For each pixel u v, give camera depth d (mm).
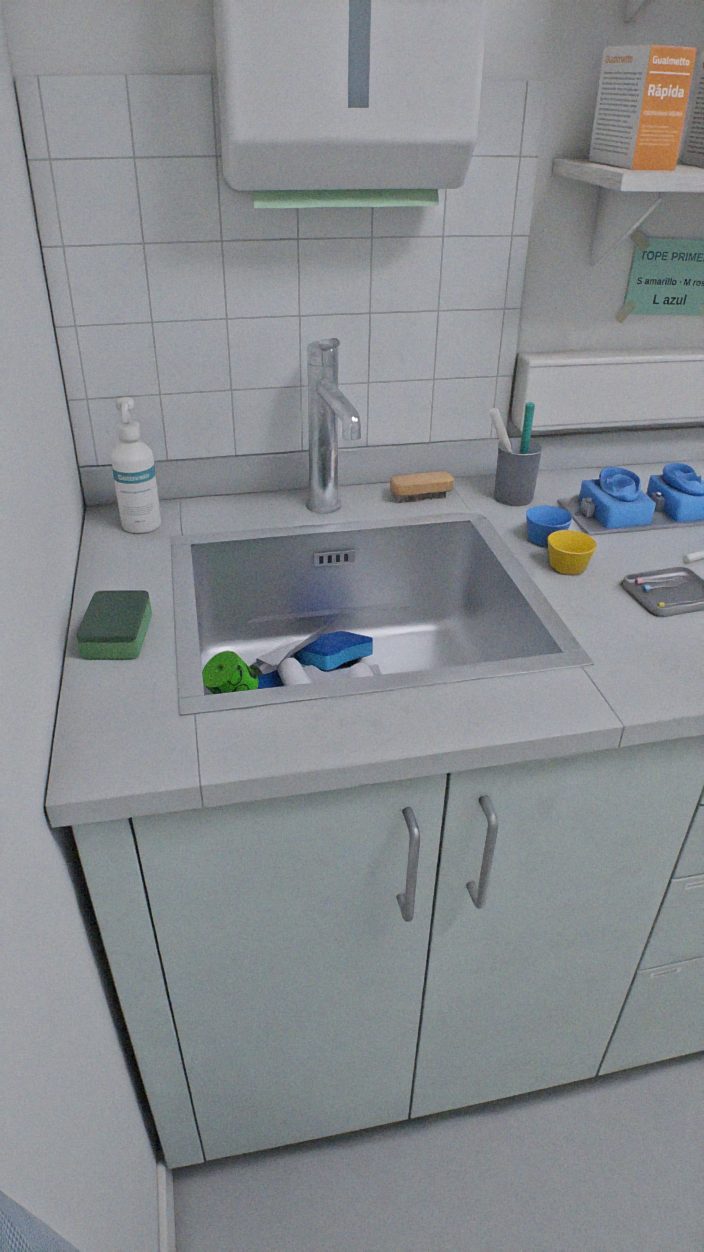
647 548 1125
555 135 1069
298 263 1085
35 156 954
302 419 1207
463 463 1297
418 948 984
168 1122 1097
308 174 935
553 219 1130
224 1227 1196
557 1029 1176
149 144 973
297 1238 1186
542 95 1031
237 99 856
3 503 694
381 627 1254
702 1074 1397
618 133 974
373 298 1131
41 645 794
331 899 897
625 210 1061
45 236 1004
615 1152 1291
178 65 941
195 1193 1234
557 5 984
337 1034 1056
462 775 830
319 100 873
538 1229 1198
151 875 817
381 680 869
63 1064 679
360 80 869
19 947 590
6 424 734
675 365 1238
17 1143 520
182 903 850
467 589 1231
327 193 977
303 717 822
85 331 1076
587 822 917
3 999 534
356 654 1170
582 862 957
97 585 1023
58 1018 683
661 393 1260
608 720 824
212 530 1148
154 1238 1056
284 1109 1141
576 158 1080
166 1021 962
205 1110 1098
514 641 1075
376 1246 1179
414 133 910
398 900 911
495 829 830
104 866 796
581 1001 1144
